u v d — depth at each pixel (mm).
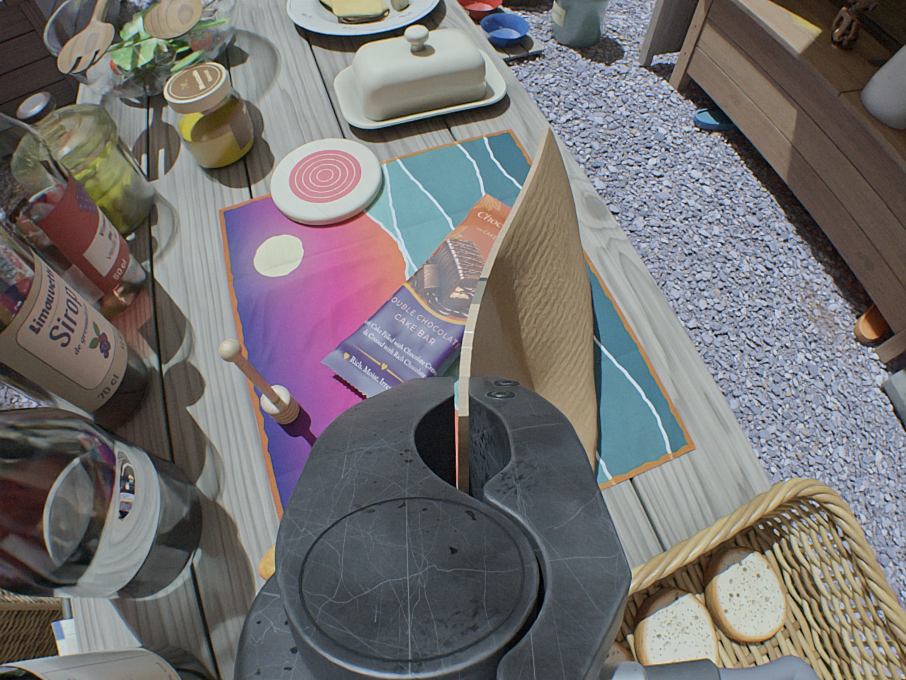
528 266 269
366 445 117
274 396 325
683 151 1553
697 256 1359
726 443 348
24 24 1185
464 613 72
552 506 95
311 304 396
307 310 394
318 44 560
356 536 88
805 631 279
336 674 65
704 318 1277
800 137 1262
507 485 102
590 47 1796
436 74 460
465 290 372
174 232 431
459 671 63
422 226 432
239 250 420
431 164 466
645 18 1947
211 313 394
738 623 272
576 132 1570
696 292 1306
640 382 369
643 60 1731
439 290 374
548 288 288
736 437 350
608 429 353
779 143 1345
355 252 419
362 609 73
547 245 286
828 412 1147
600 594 74
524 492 99
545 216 285
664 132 1580
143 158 475
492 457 141
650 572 235
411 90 465
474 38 564
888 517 1028
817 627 273
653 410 359
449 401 150
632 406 361
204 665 278
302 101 510
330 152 459
